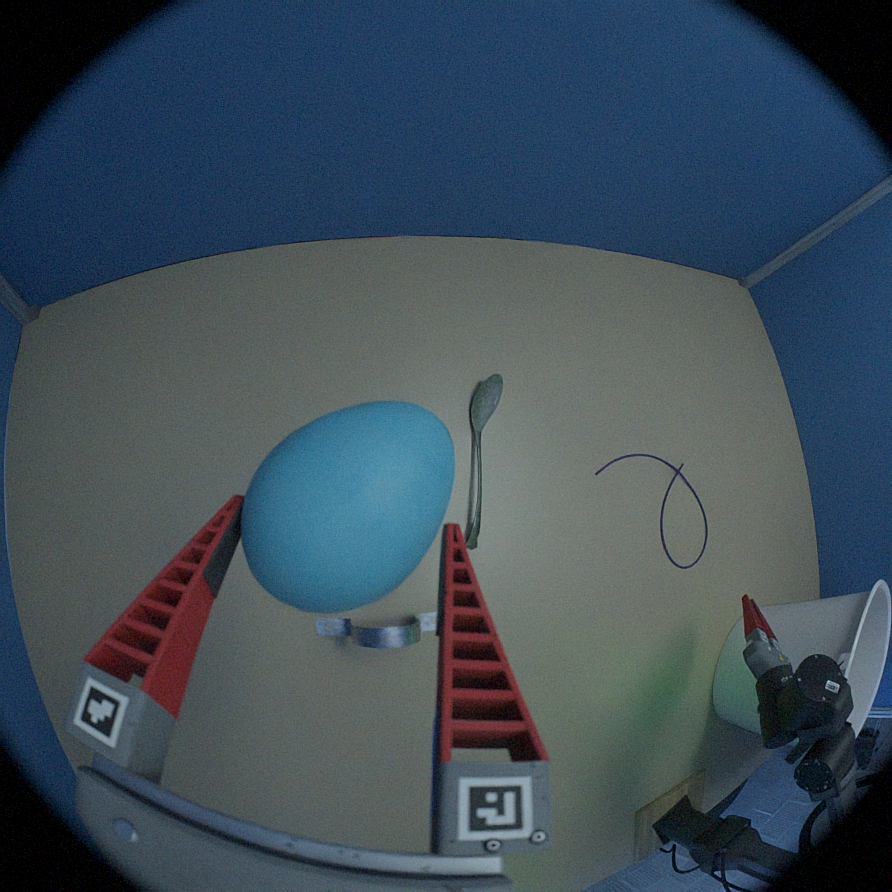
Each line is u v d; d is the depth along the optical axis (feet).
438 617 0.355
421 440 0.394
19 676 0.724
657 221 1.752
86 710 0.176
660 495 1.748
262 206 1.271
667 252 2.058
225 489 1.290
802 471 2.184
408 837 1.142
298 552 0.341
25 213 0.632
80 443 1.143
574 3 0.564
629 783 1.415
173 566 0.326
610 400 1.775
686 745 1.531
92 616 1.029
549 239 1.876
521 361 1.691
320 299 1.521
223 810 0.979
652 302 2.016
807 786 0.565
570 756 1.385
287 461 0.364
